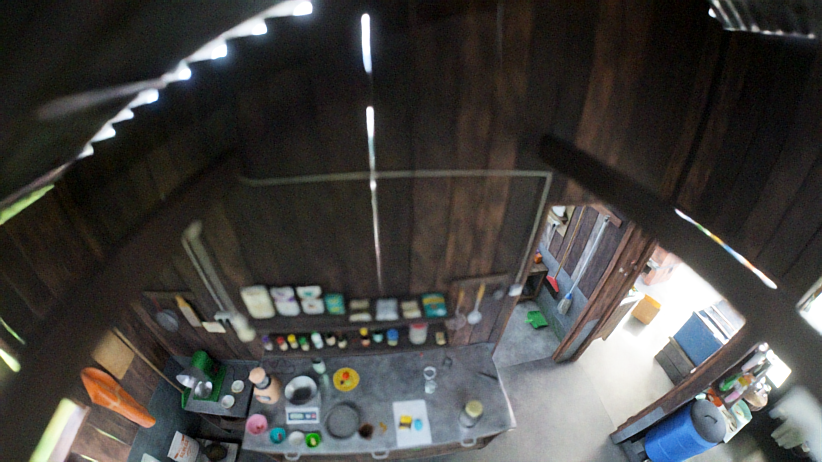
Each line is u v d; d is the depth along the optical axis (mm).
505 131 1060
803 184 503
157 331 1637
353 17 777
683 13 711
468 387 1673
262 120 946
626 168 1204
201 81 822
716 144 963
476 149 1099
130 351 1350
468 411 1327
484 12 788
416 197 1207
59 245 960
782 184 608
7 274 625
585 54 872
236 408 1589
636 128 1071
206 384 1542
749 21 559
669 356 2083
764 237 723
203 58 776
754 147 734
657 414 1306
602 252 2084
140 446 1213
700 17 705
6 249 630
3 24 122
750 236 805
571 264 2541
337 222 1242
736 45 678
